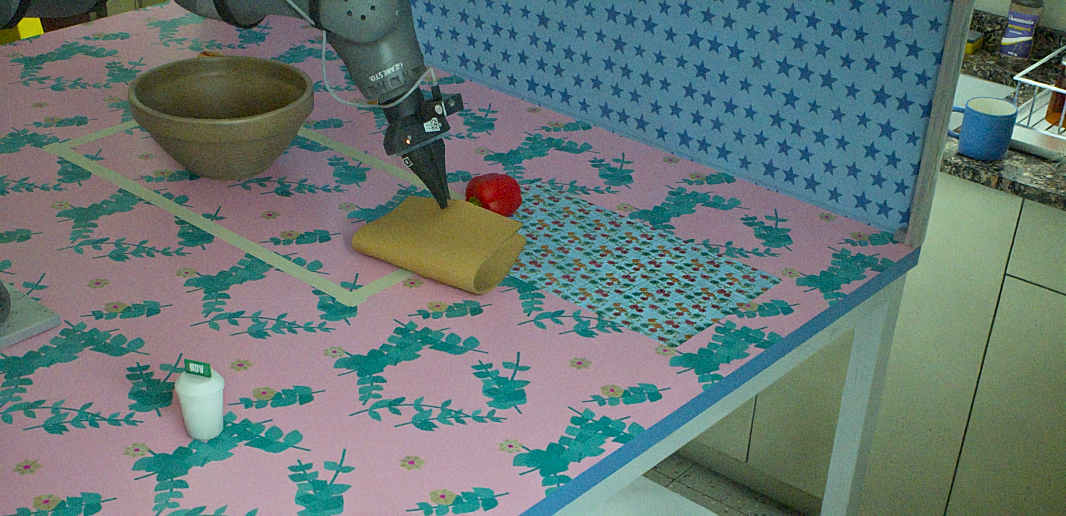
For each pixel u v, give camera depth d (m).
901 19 2.003
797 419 2.801
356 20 1.878
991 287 2.409
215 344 1.811
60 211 2.105
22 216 2.086
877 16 2.025
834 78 2.112
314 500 1.550
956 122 2.796
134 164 2.253
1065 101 2.313
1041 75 2.685
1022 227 2.327
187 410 1.608
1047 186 2.259
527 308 1.921
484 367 1.791
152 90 2.250
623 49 2.350
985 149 2.318
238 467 1.594
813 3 2.084
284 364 1.778
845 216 2.199
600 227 2.130
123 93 2.497
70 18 5.337
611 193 2.236
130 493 1.547
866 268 2.059
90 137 2.332
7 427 1.640
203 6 1.913
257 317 1.871
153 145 2.317
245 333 1.836
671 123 2.348
